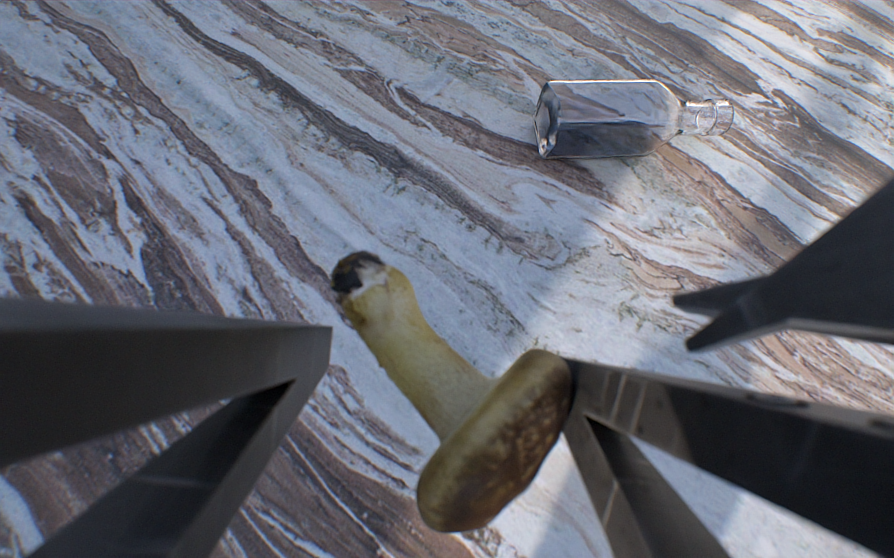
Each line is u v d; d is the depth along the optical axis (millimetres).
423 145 377
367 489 276
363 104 388
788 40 469
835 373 332
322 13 425
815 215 385
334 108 383
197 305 309
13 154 340
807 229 379
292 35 411
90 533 51
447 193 361
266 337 65
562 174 378
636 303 339
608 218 366
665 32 457
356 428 288
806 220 382
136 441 274
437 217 352
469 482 70
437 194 360
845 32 482
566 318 329
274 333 67
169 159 351
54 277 308
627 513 66
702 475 296
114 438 274
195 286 314
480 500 71
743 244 368
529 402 74
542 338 322
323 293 320
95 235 322
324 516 268
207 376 51
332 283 92
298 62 399
